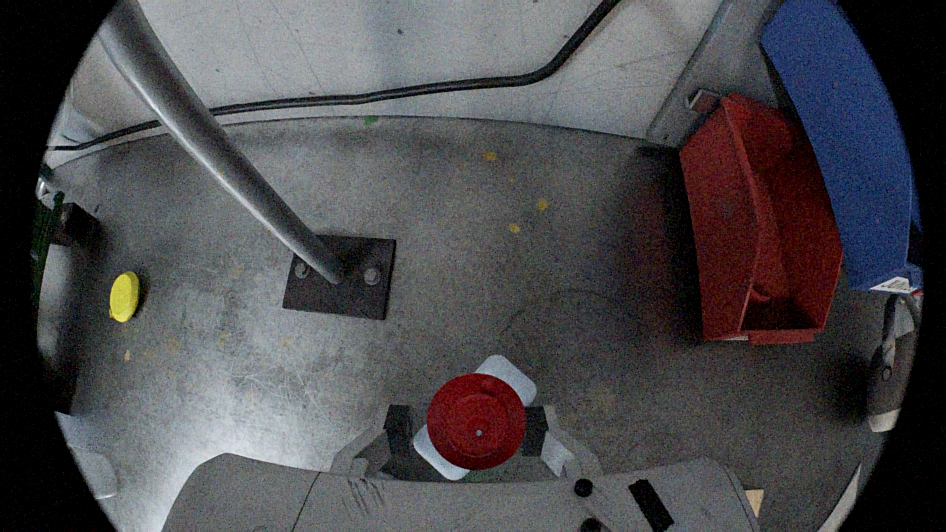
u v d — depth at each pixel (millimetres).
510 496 96
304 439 209
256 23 192
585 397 224
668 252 262
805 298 208
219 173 108
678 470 100
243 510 79
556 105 274
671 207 276
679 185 285
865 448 189
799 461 199
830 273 181
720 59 184
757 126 209
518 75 248
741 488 86
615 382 228
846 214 100
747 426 214
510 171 282
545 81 251
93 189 277
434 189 274
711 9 160
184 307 235
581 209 272
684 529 77
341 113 295
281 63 233
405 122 298
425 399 222
